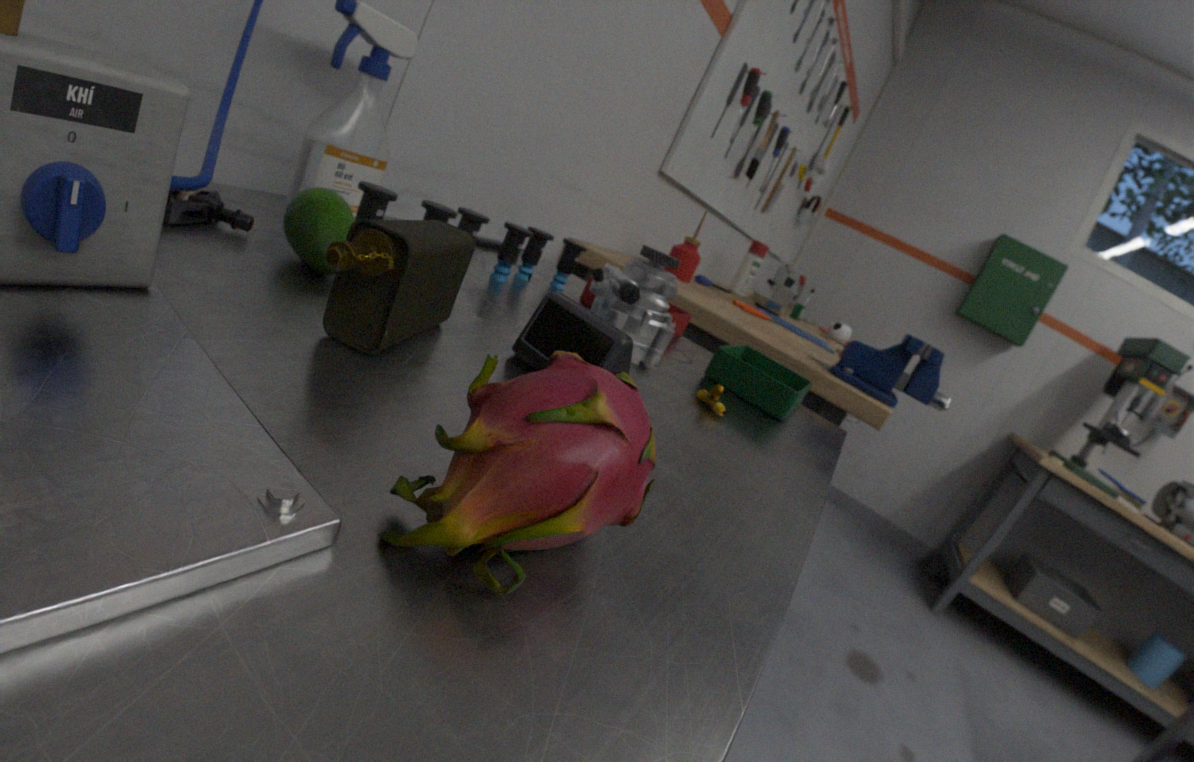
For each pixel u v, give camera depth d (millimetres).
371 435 235
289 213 376
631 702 160
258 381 231
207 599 128
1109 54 2025
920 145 2577
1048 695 1887
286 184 573
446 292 371
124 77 178
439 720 128
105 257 207
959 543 2537
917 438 2701
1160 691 1781
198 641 116
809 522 357
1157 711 1680
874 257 2756
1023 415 2416
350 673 129
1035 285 2237
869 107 2627
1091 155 2142
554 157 923
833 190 2835
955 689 1700
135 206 208
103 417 150
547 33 750
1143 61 1940
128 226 210
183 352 203
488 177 826
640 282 517
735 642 208
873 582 2271
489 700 140
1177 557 1662
